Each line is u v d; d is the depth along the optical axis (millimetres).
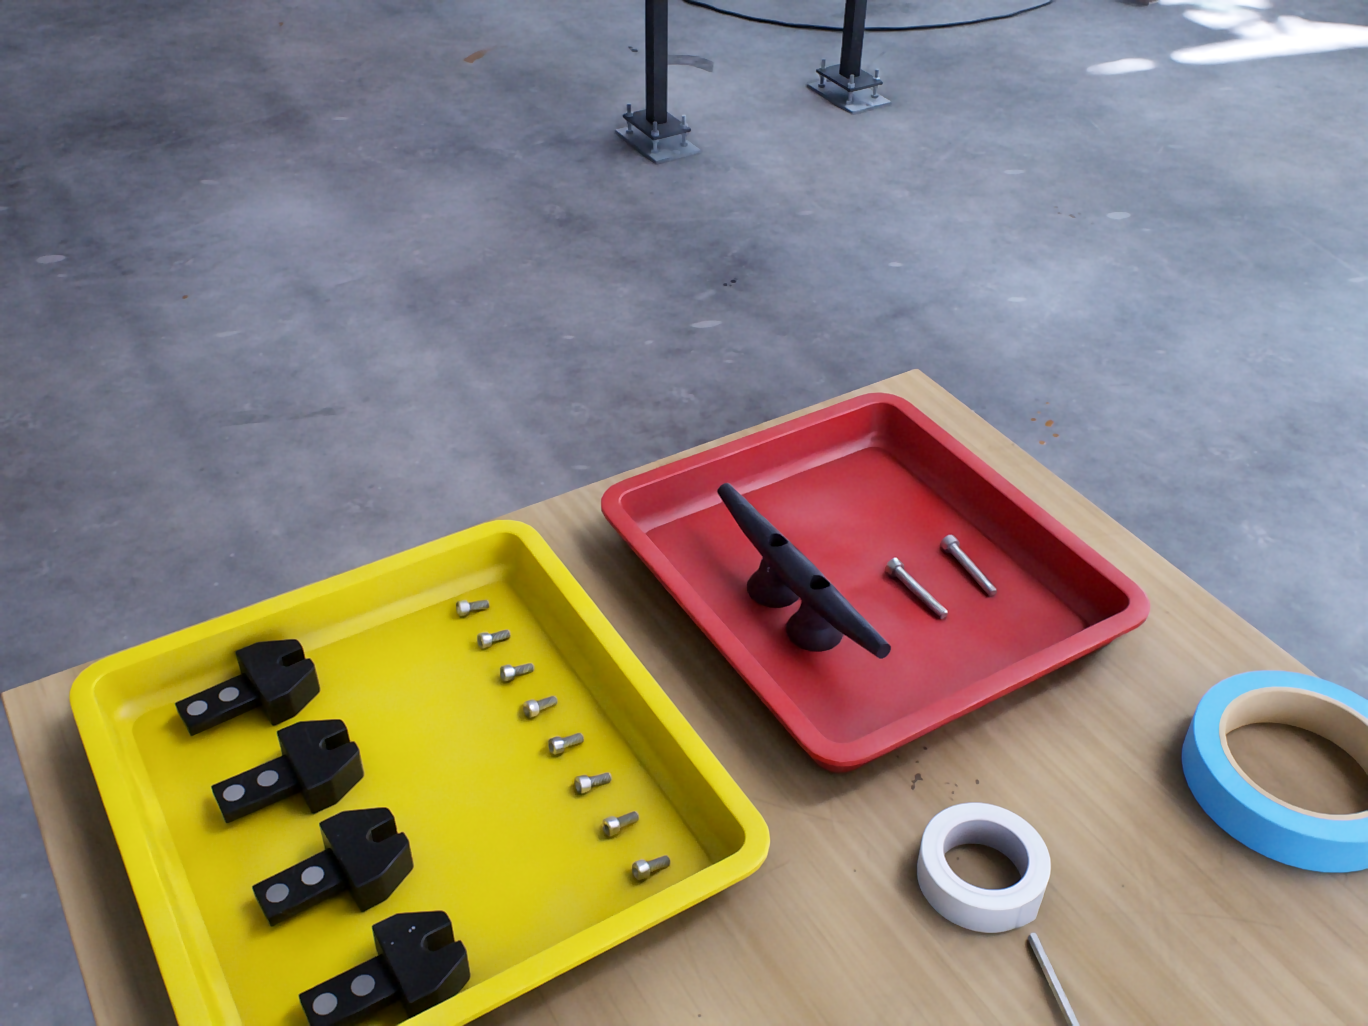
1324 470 2332
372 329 2628
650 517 800
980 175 3183
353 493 2242
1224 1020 568
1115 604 732
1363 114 3477
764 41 3807
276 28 3816
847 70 3465
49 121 3320
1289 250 2926
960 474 816
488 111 3415
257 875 610
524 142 3281
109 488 2242
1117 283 2809
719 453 812
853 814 646
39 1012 1529
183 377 2492
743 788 657
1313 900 614
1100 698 706
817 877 618
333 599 718
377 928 569
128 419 2390
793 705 658
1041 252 2905
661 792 649
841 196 3091
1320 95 3567
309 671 680
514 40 3781
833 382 2515
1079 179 3174
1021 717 695
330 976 572
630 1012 566
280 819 634
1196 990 578
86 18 3843
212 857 617
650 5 3070
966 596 758
